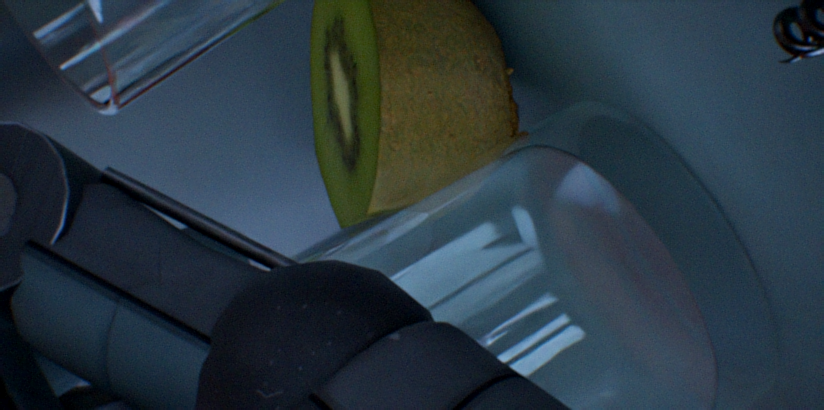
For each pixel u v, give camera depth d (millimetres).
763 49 323
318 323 200
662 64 359
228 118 494
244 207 496
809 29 285
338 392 195
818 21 285
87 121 485
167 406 210
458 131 400
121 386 214
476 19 411
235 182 495
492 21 421
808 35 286
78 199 220
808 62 312
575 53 391
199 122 492
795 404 391
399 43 394
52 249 216
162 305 210
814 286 354
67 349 216
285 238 504
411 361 196
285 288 204
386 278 210
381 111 391
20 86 487
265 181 498
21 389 227
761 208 356
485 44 407
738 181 358
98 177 228
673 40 350
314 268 207
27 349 245
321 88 434
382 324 202
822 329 361
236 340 203
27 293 217
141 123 488
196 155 491
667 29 350
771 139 338
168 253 216
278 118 499
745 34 325
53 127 484
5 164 222
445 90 397
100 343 213
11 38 497
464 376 195
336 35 420
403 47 394
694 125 361
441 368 196
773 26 297
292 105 500
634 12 358
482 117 403
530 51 411
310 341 200
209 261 214
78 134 484
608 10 367
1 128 224
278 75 500
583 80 395
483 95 403
